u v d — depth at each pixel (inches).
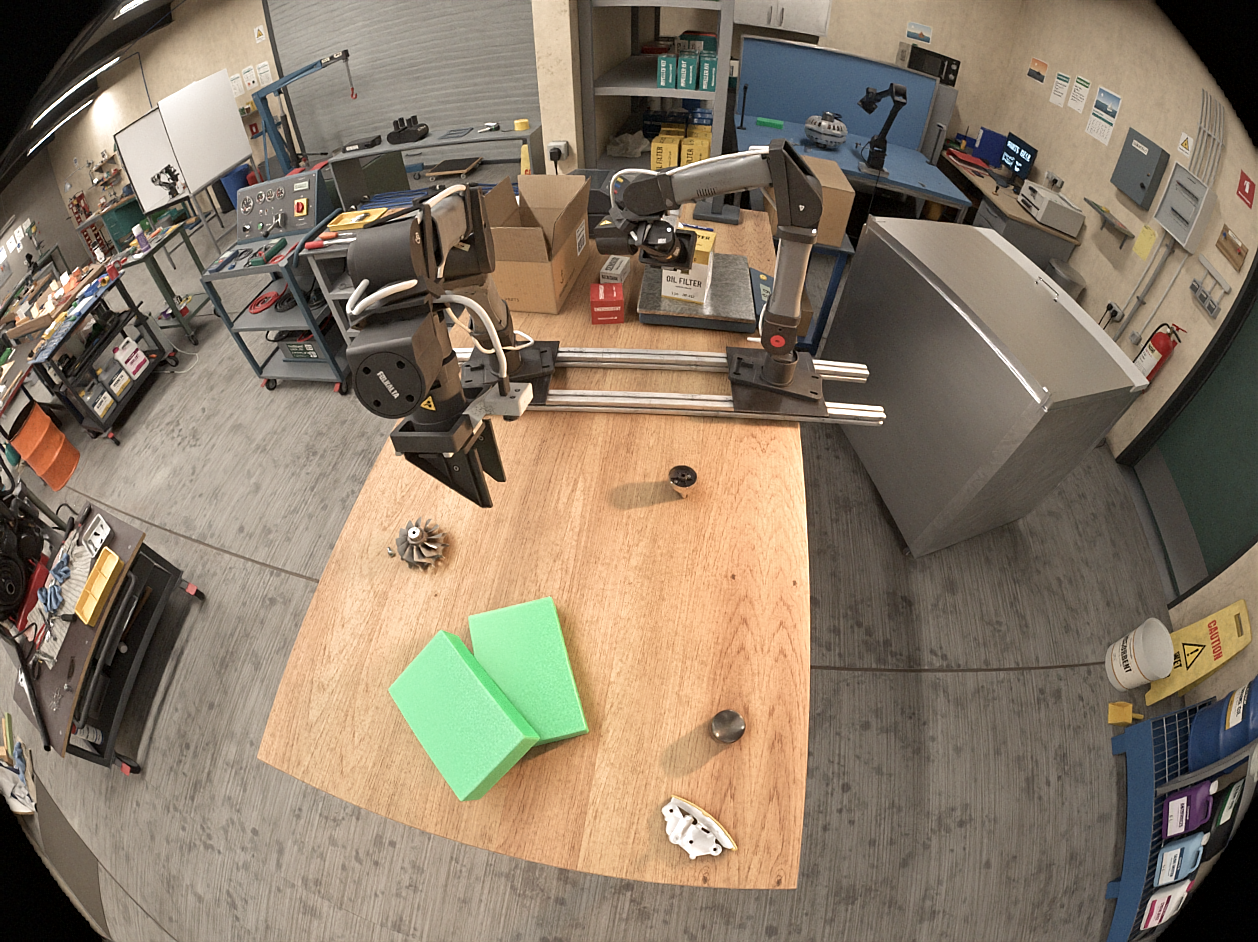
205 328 109.16
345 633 25.92
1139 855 27.10
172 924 27.00
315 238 68.39
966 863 39.94
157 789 40.98
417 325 13.29
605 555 29.49
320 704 23.16
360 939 35.36
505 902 40.90
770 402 35.17
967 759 48.55
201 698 51.43
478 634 24.82
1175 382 59.06
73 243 182.33
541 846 19.56
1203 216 40.04
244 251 68.46
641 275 48.02
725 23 43.23
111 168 148.53
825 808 47.21
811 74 107.58
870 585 64.83
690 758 22.39
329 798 46.28
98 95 100.70
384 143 61.41
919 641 59.29
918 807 45.77
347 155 59.81
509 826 20.11
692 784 21.56
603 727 23.42
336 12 110.29
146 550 49.97
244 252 68.64
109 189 160.74
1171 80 31.14
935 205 141.05
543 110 52.86
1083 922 27.58
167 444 81.80
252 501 73.05
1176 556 59.60
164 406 89.59
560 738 22.33
